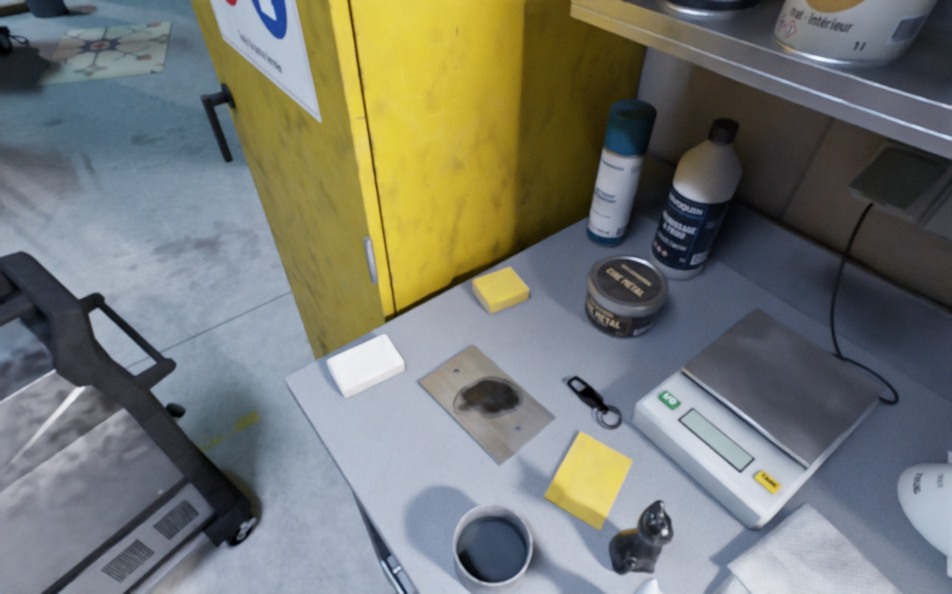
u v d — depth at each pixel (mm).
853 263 717
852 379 644
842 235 725
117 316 1111
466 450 652
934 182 557
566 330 784
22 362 895
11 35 3985
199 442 1662
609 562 560
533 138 795
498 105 713
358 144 618
